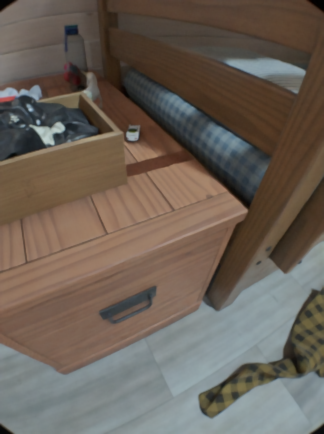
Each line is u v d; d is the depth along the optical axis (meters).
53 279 0.282
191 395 0.585
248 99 0.386
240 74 0.380
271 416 0.542
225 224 0.375
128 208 0.373
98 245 0.320
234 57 0.759
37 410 0.530
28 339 0.361
